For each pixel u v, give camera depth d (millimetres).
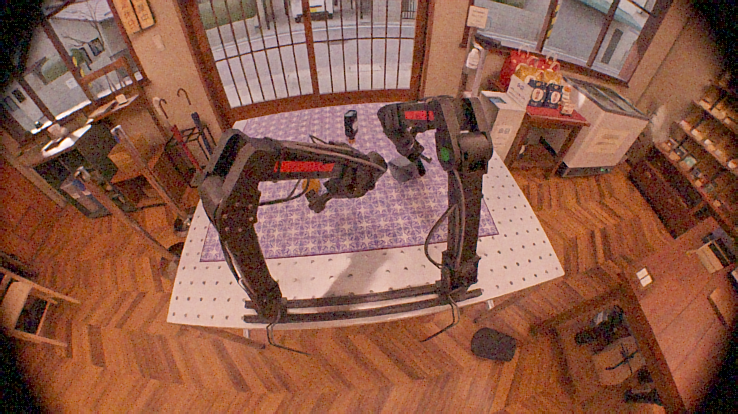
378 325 1197
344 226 725
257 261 364
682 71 1140
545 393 868
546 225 1575
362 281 619
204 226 721
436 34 1366
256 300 412
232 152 298
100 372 799
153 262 1363
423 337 1148
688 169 1204
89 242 1420
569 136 1509
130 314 1092
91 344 892
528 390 898
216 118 1596
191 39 1094
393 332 1171
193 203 1725
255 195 275
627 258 1329
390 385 993
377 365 1061
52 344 796
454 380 989
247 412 860
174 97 1357
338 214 753
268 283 421
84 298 1087
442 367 1039
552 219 1609
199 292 574
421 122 445
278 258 656
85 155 1065
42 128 1008
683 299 431
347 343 1134
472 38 1277
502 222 730
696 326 359
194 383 910
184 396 851
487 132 358
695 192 1257
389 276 627
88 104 1087
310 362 1063
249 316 528
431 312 563
